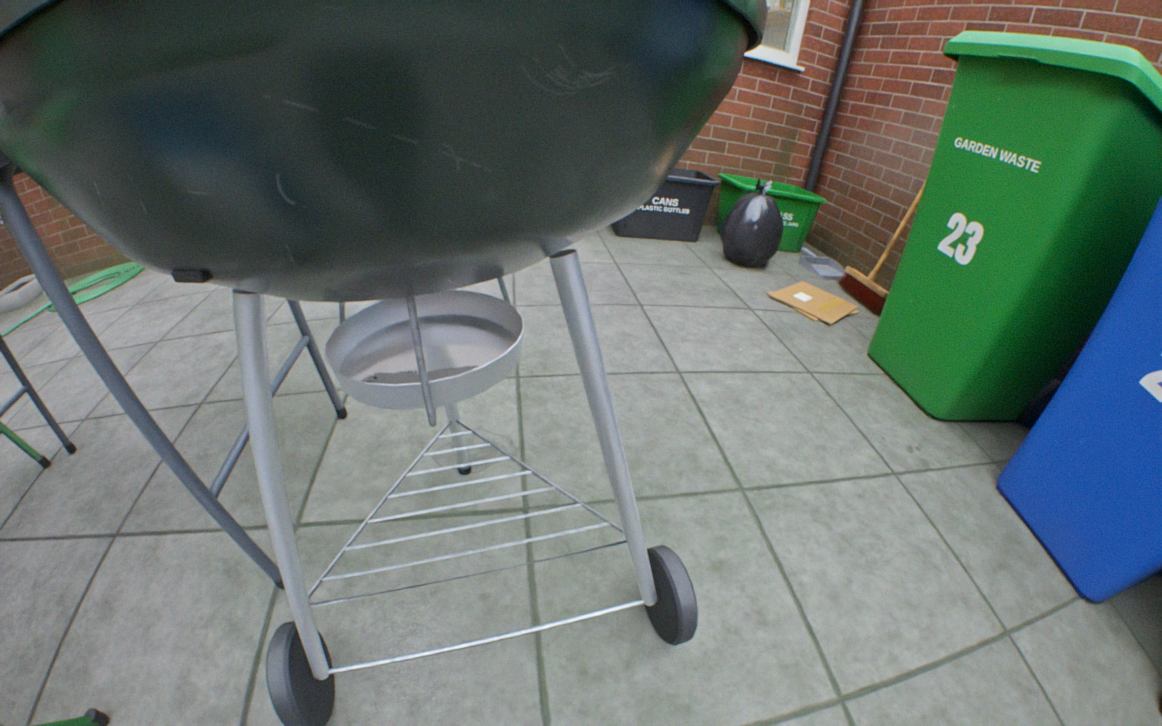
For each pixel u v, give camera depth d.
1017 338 0.943
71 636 0.489
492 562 0.726
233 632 0.569
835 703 0.589
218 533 0.692
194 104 0.080
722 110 2.028
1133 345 0.585
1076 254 0.746
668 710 0.575
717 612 0.694
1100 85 0.481
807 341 1.454
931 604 0.723
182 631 0.551
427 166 0.128
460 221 0.157
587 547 0.766
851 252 2.192
